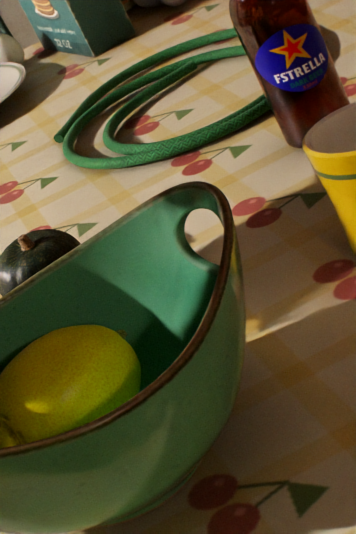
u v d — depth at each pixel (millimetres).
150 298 719
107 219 1002
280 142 993
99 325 682
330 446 620
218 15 1394
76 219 1030
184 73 1236
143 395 561
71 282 726
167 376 567
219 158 1017
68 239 894
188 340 705
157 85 1223
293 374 691
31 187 1147
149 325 721
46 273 723
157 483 589
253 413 673
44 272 723
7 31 1988
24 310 726
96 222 1006
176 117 1150
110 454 562
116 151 1115
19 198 1134
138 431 564
